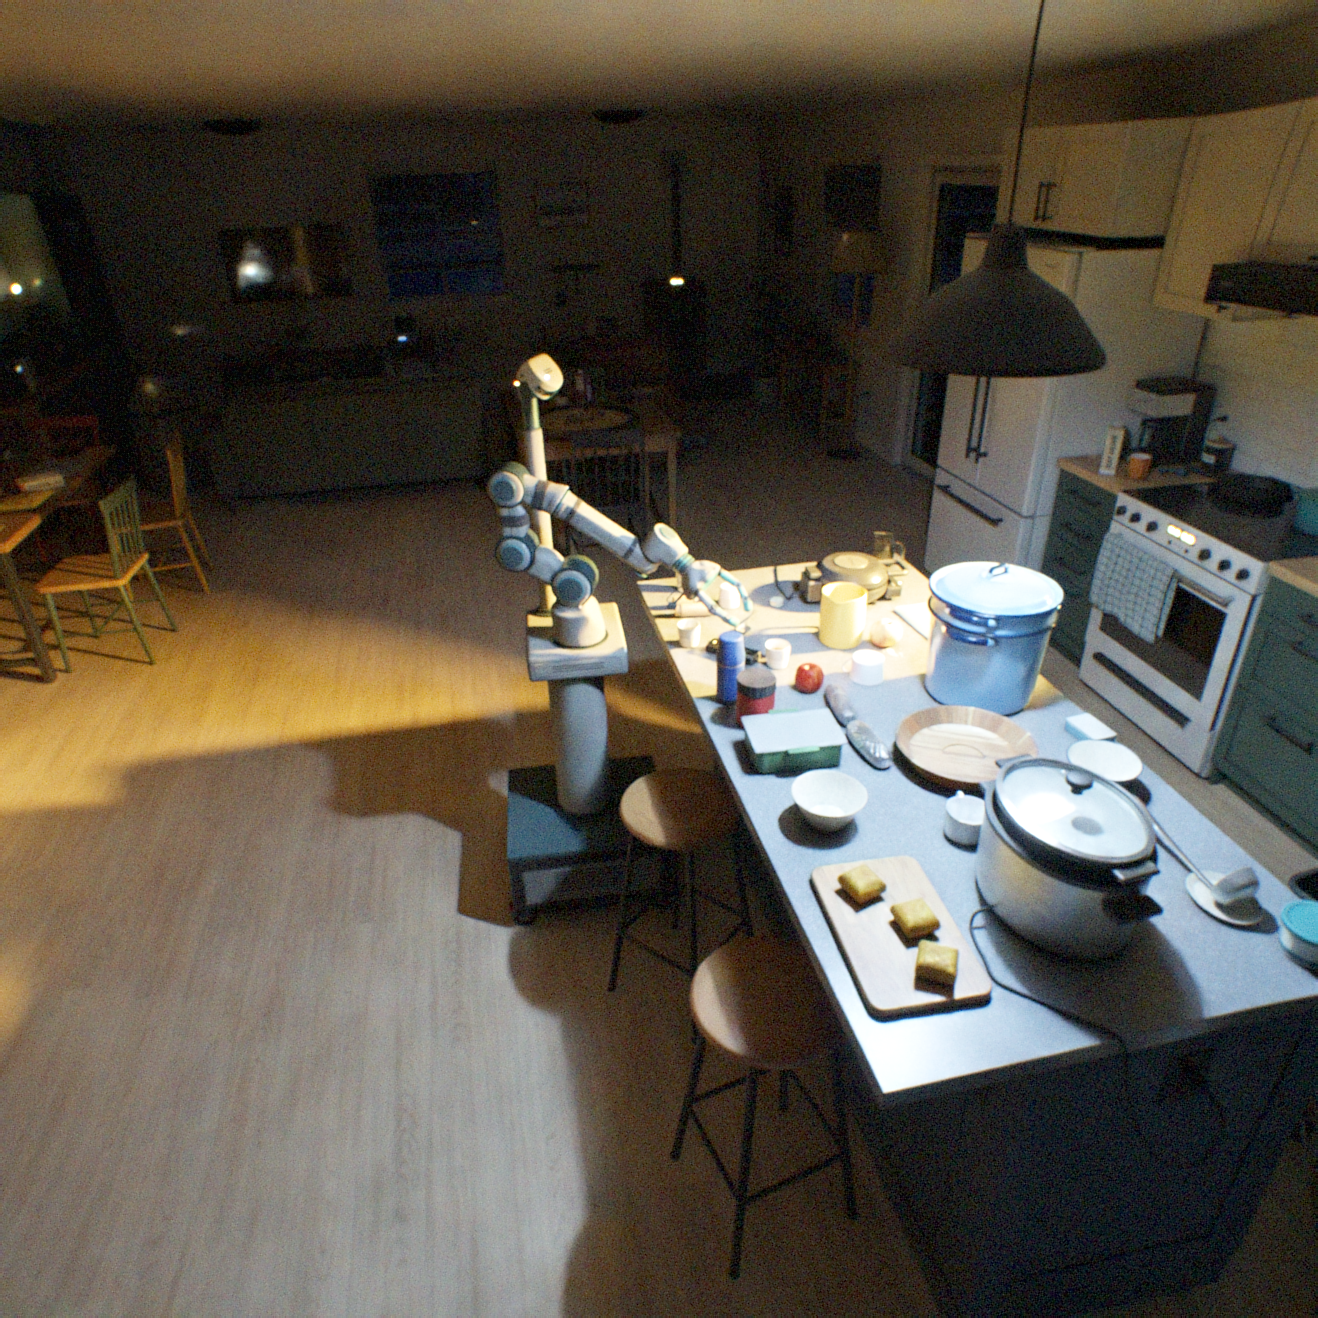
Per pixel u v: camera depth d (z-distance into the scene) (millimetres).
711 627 2653
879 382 7091
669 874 2845
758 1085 2380
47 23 2529
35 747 3850
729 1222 2072
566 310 9376
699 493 6539
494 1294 1947
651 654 4442
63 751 3819
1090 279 3673
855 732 2091
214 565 5563
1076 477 3955
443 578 5309
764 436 7801
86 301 7780
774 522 5989
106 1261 2038
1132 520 3549
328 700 4133
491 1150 2238
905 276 6471
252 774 3645
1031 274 1516
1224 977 1497
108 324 8119
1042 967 1529
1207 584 3239
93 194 8048
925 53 3269
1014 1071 1379
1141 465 3668
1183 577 3273
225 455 6091
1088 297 3709
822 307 7998
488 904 2978
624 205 9019
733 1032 1750
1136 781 1967
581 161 8751
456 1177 2179
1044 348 1455
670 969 2724
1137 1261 1829
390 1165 2208
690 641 2532
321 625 4804
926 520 5948
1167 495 3570
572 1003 2624
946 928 1586
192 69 3239
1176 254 3610
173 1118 2325
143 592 5238
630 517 5468
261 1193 2150
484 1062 2460
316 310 8882
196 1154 2238
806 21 2418
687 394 9204
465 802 3452
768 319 8357
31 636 4201
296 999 2658
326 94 4355
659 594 2862
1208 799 3363
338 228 8523
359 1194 2145
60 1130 2307
